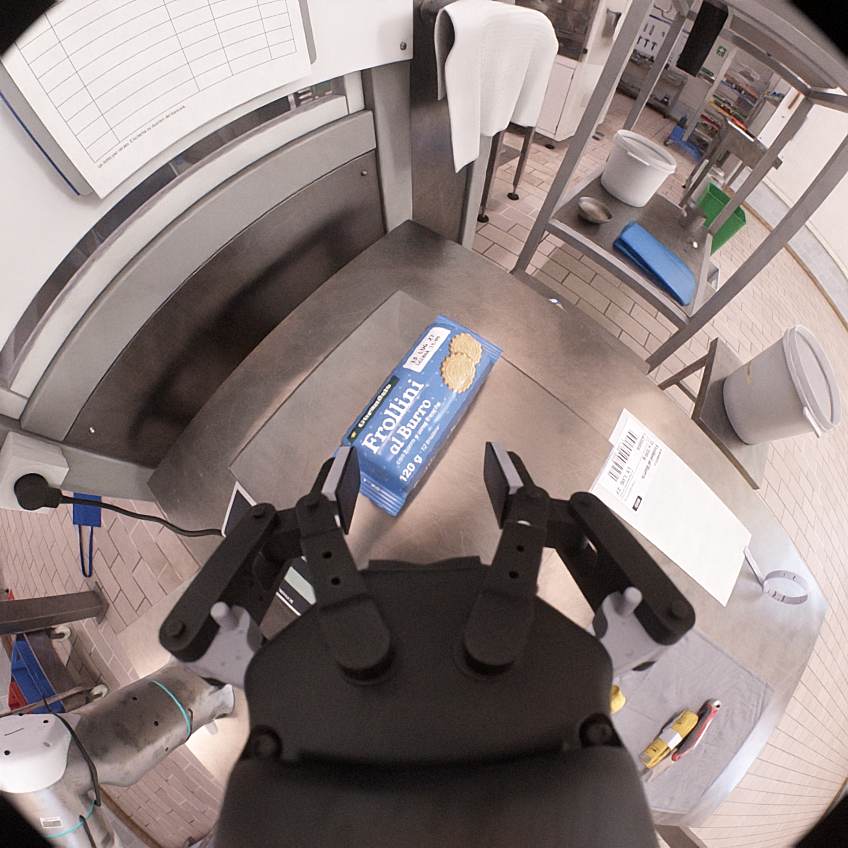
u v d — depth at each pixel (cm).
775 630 23.6
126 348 23.6
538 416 24.0
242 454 22.8
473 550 21.1
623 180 82.4
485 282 38.4
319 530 8.7
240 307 35.2
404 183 41.5
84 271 15.7
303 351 35.1
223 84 11.3
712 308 64.1
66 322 16.2
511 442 23.4
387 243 40.3
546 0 95.4
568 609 27.4
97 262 16.2
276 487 22.1
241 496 24.3
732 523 29.3
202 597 6.1
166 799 50.1
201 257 25.3
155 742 17.2
